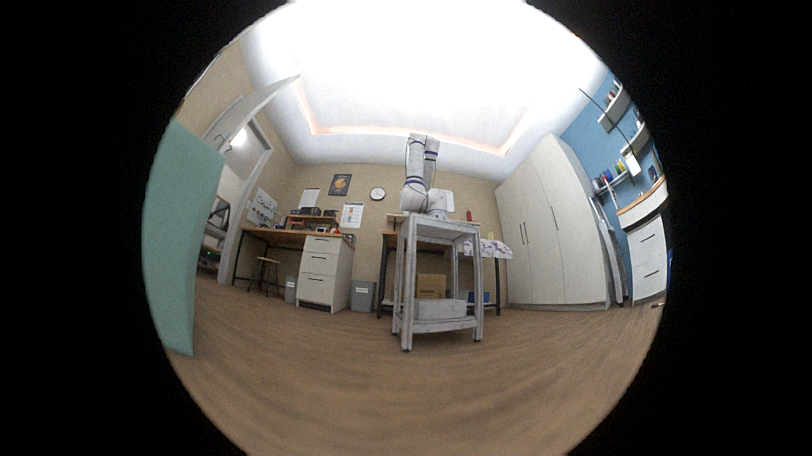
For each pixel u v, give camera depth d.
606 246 0.668
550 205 1.356
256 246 1.692
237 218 1.280
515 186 1.995
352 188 2.370
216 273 1.482
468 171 2.581
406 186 1.024
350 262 1.882
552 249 1.321
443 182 2.576
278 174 1.977
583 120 0.805
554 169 1.231
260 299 1.086
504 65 0.854
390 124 1.966
